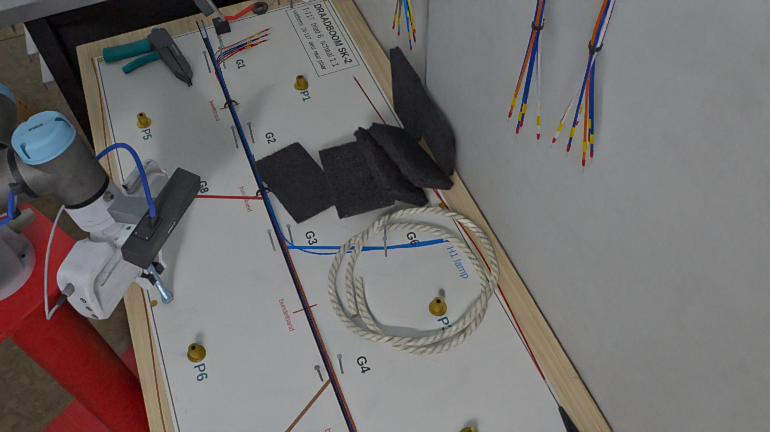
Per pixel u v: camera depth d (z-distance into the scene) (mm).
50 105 2412
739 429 589
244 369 892
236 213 1042
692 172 541
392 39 1191
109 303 812
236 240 1013
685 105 524
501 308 936
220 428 847
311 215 1026
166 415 858
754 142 467
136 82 1220
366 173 1035
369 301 948
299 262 988
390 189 984
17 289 1000
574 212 755
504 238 986
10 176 705
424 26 1018
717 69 479
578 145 700
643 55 553
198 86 1210
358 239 998
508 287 956
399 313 936
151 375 890
